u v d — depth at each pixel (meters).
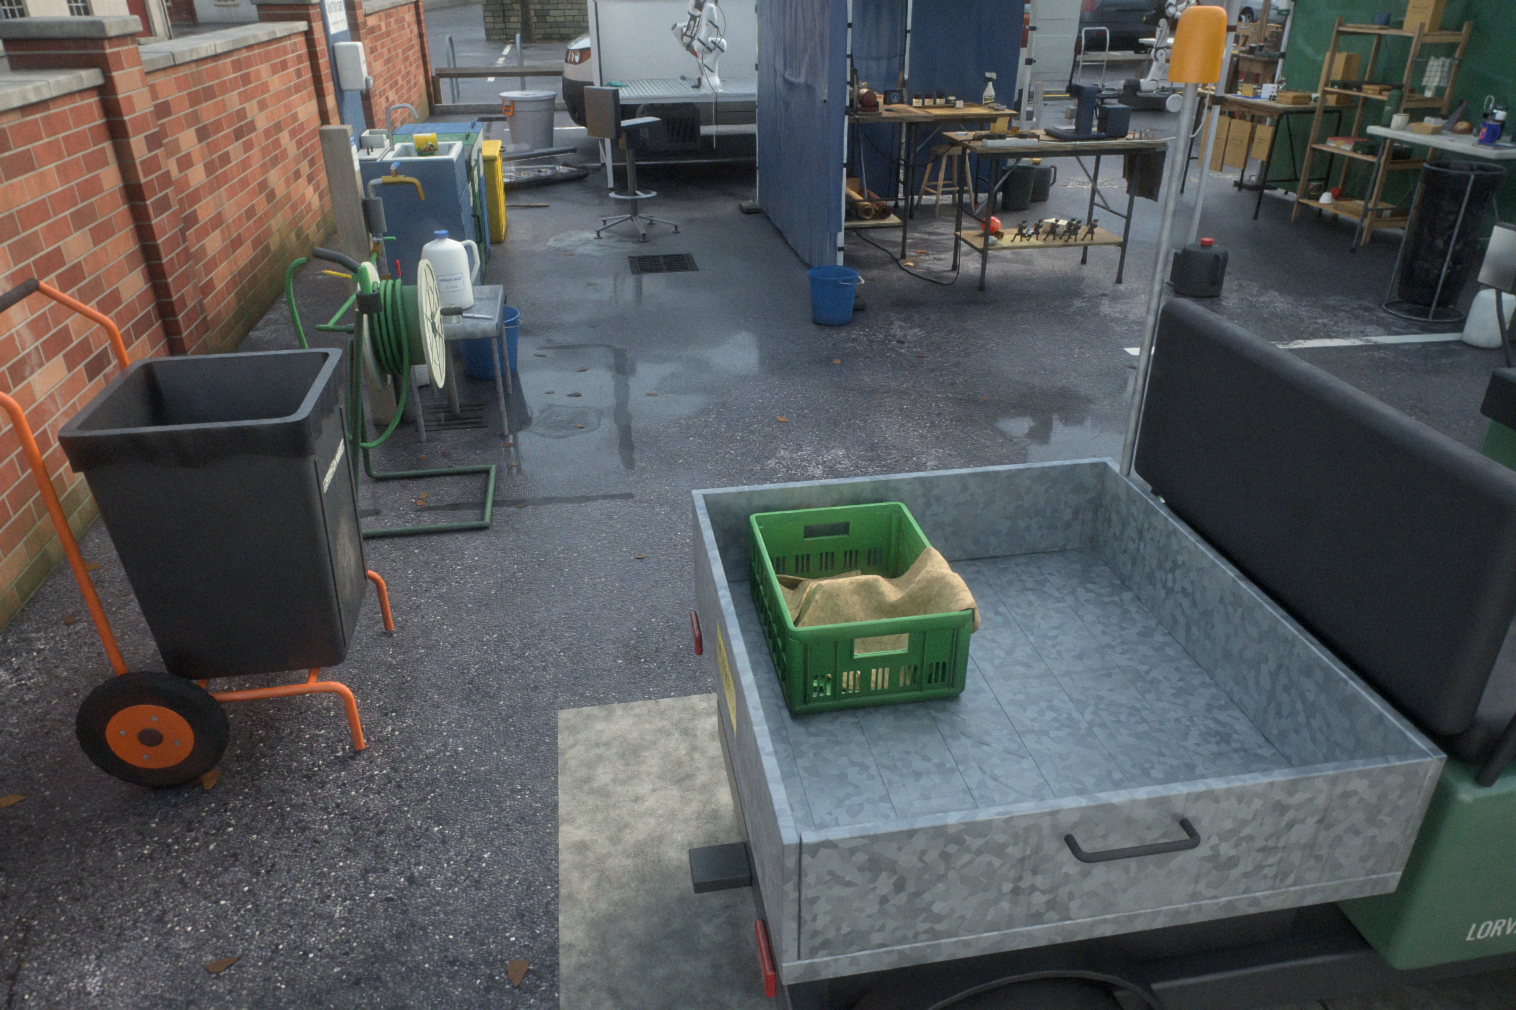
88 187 3.639
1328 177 7.392
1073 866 1.292
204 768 2.333
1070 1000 1.430
